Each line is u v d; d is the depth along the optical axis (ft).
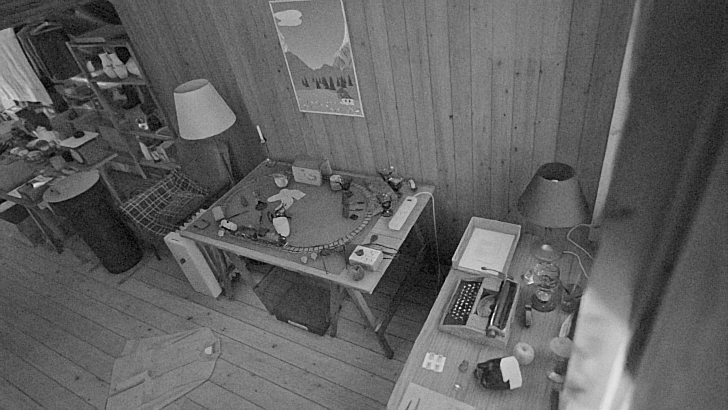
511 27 6.364
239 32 8.894
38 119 21.597
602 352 2.451
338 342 9.039
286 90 9.264
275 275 9.932
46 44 19.743
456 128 7.854
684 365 1.324
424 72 7.471
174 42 10.008
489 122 7.472
